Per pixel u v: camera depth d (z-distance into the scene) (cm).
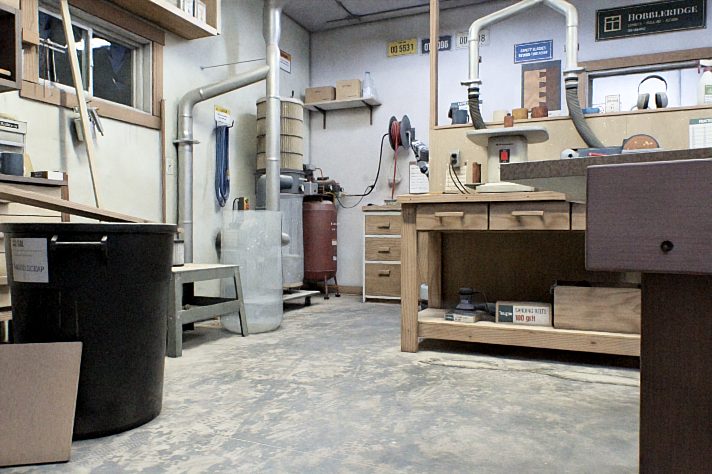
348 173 548.2
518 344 266.7
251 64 466.0
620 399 206.8
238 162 449.7
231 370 248.1
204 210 409.8
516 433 171.6
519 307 276.2
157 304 180.4
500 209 263.8
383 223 474.6
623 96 688.5
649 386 45.2
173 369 249.6
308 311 431.9
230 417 185.5
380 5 496.7
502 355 280.0
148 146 356.5
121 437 167.3
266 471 143.9
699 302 43.1
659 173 41.2
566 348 257.6
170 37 374.6
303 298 515.7
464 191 331.9
